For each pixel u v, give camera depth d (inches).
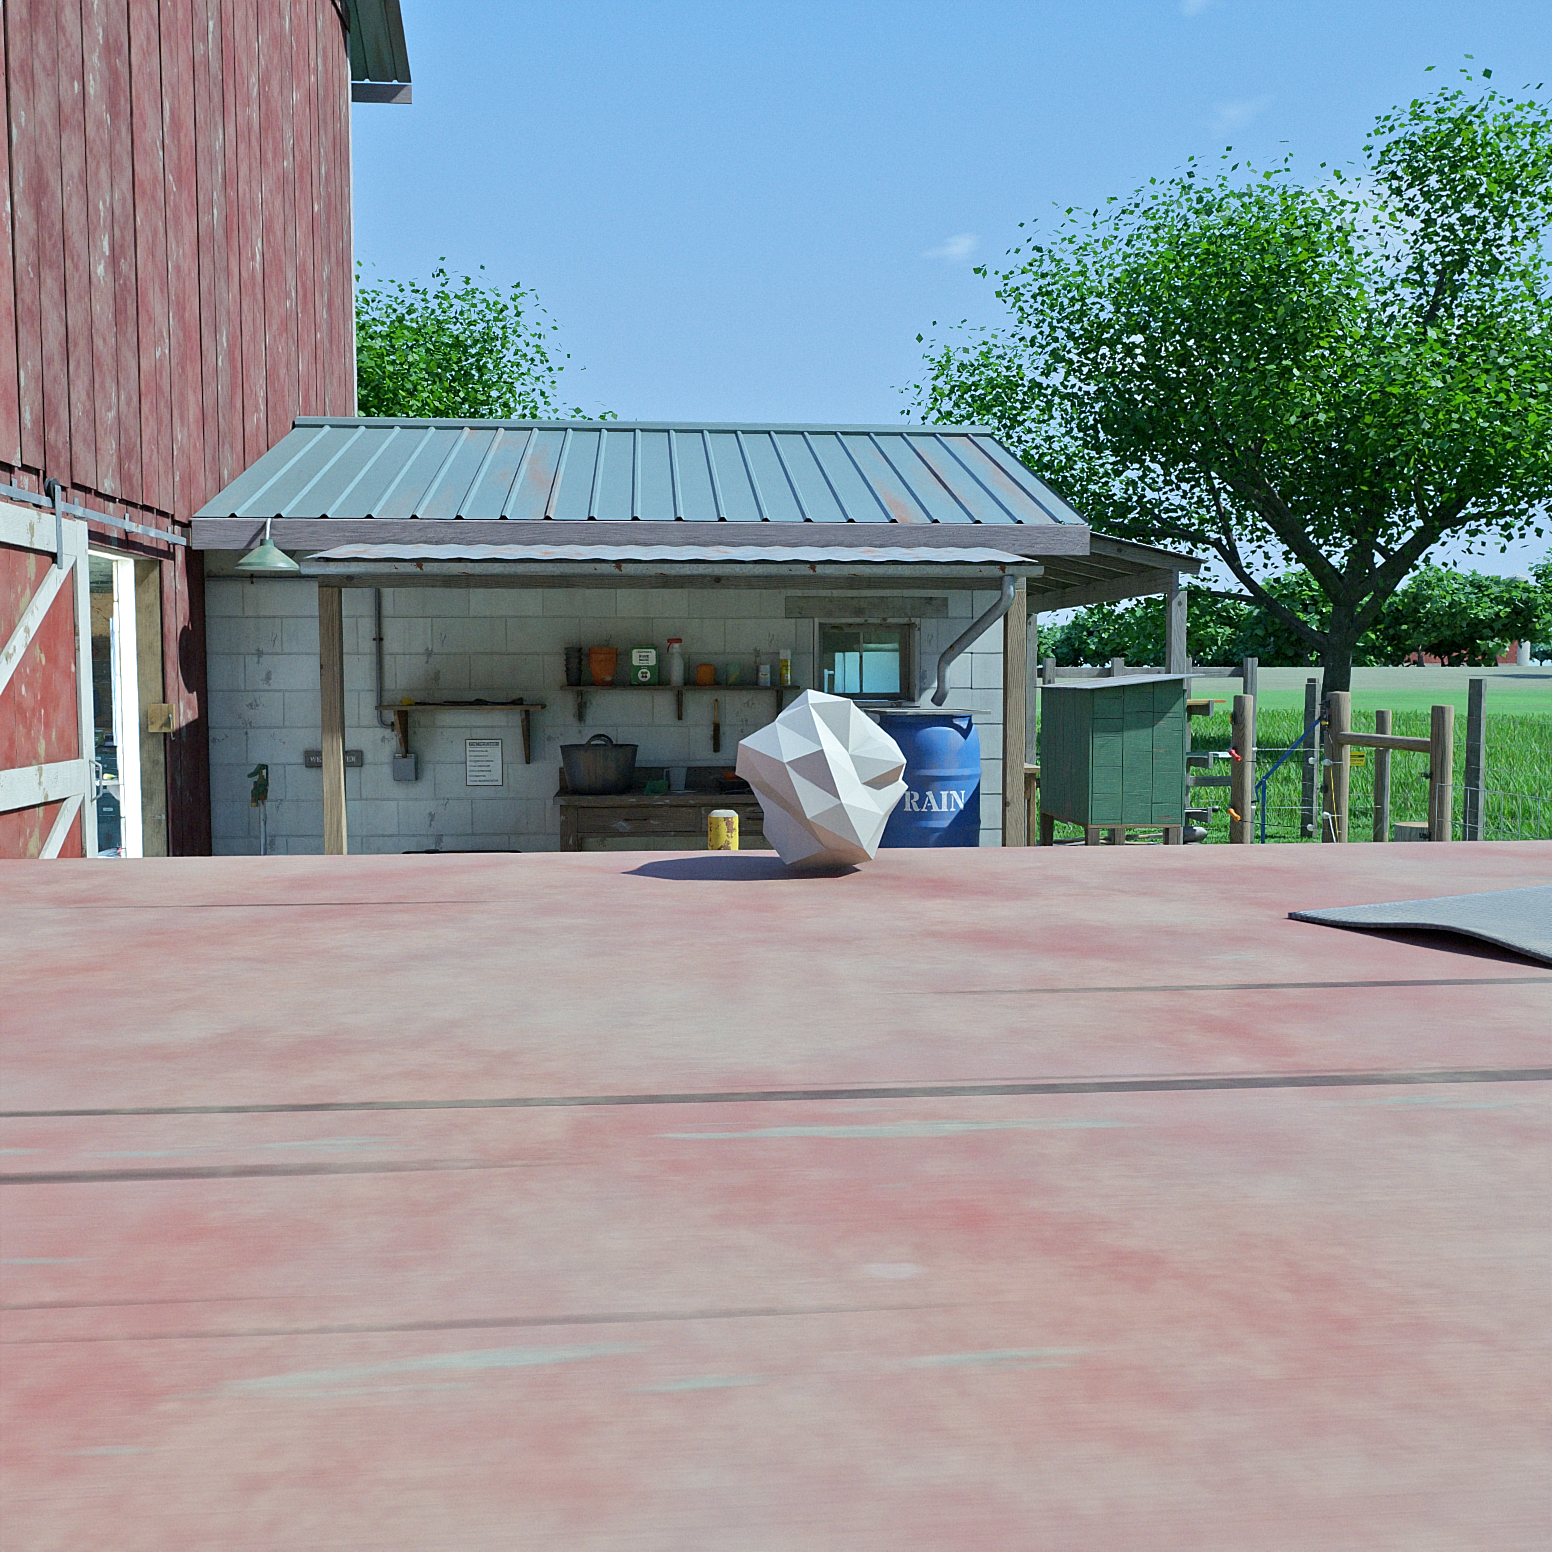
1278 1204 6.56
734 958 12.26
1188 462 896.47
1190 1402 4.78
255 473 334.73
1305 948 12.67
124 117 262.59
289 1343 5.21
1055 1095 8.26
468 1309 5.49
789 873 17.50
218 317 319.03
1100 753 283.74
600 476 340.77
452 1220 6.38
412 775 313.28
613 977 11.50
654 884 16.60
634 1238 6.17
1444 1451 4.47
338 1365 5.04
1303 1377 4.95
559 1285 5.70
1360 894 15.77
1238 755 441.00
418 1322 5.38
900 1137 7.52
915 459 371.55
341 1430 4.61
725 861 18.64
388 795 316.77
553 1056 9.12
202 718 308.77
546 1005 10.53
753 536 307.12
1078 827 539.03
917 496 329.90
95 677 455.94
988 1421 4.66
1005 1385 4.89
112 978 11.49
